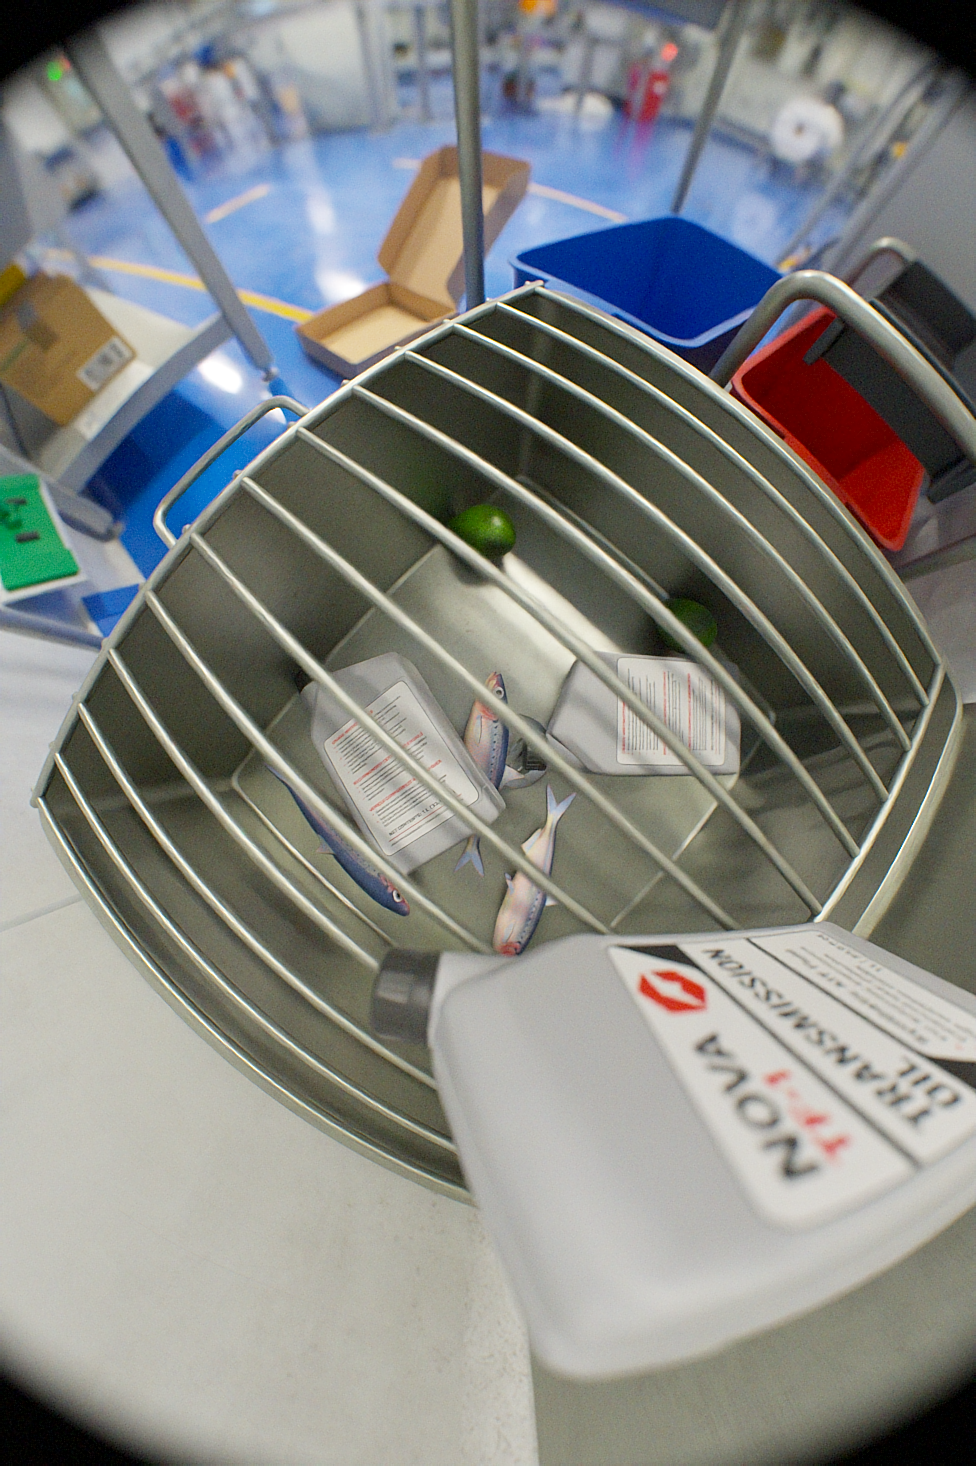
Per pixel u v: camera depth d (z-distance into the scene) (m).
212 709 0.286
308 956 0.283
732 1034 0.077
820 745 0.309
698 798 0.410
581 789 0.153
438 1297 0.084
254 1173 0.109
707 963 0.119
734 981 0.105
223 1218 0.076
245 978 0.211
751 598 0.311
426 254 0.473
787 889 0.237
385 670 0.335
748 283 0.281
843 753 0.272
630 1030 0.083
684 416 0.163
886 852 0.175
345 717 0.341
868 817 0.207
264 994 0.213
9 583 0.226
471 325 0.173
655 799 0.409
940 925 0.116
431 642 0.154
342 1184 0.134
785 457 0.164
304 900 0.149
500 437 0.321
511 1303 0.089
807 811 0.273
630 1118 0.052
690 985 0.105
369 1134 0.164
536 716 0.410
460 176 0.133
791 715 0.381
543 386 0.270
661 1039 0.079
